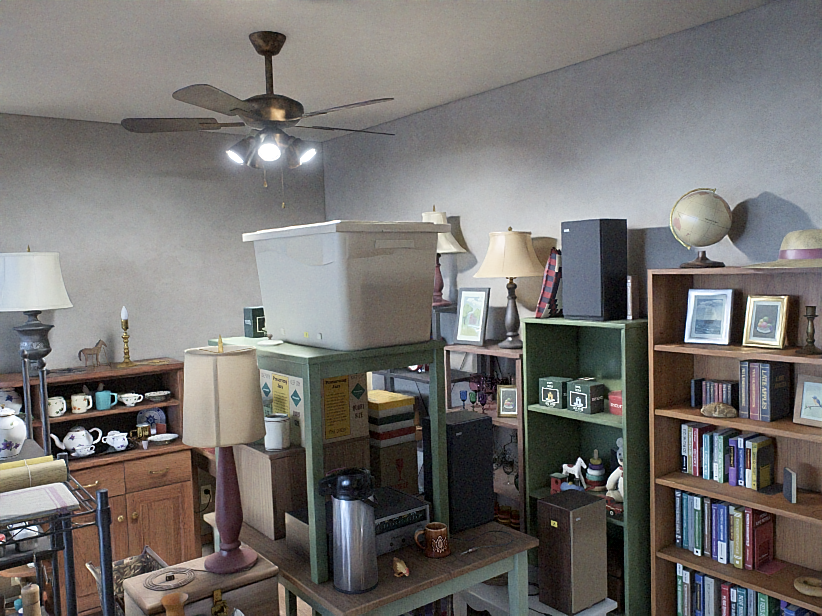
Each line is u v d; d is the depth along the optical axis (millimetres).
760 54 2517
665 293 2644
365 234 2191
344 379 2668
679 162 2794
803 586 2280
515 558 2442
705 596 2609
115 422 4163
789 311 2472
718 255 2690
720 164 2661
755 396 2402
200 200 4439
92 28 2517
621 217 3026
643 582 2747
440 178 3963
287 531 2409
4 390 3683
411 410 2961
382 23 2561
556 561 2621
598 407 2861
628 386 2649
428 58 3018
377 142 4426
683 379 2735
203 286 4468
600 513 2648
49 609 3756
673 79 2792
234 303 4597
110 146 4106
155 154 4262
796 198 2451
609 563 2815
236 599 2099
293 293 2426
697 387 2656
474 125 3715
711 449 2602
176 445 3976
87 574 3729
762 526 2490
